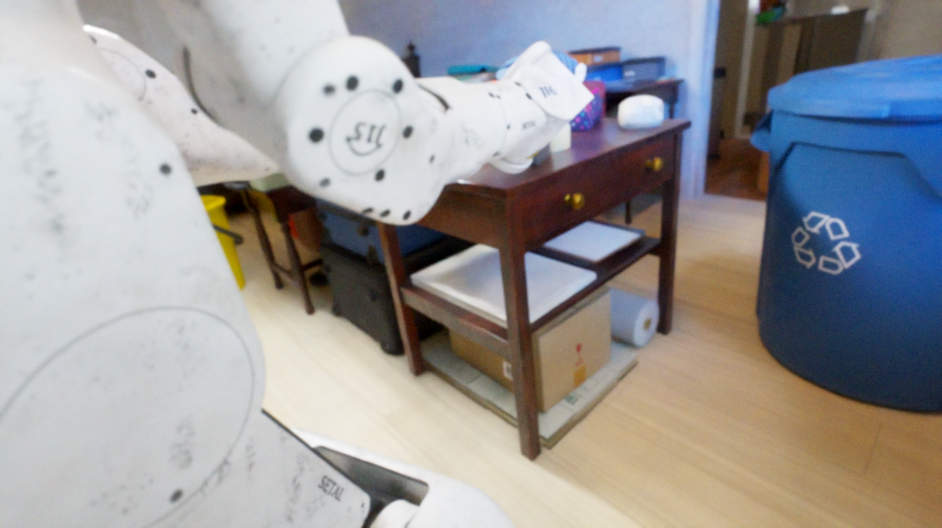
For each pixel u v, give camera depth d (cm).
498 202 79.5
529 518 90.2
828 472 92.8
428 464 105.2
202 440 27.9
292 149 21.8
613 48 234.4
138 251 23.9
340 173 24.7
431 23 359.7
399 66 24.5
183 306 26.2
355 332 162.3
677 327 144.0
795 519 84.8
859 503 86.6
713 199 249.0
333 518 46.8
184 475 27.1
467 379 125.9
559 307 104.1
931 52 281.1
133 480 24.6
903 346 98.3
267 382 140.6
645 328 135.8
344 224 147.0
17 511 20.7
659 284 135.7
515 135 42.9
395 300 126.7
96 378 22.7
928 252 89.2
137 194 23.7
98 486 23.2
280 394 134.5
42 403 21.0
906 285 93.2
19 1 23.3
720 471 95.3
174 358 26.0
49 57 23.1
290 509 41.5
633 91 199.1
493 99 40.3
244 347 30.1
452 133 33.0
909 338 97.1
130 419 24.2
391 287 125.7
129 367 24.0
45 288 20.7
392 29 400.1
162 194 24.8
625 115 111.9
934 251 88.7
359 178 26.0
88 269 22.1
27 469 20.8
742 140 371.4
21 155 19.8
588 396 114.4
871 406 107.2
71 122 21.1
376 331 151.0
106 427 23.3
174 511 26.7
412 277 122.7
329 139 23.0
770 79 316.9
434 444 110.6
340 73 21.6
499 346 96.8
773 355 124.8
